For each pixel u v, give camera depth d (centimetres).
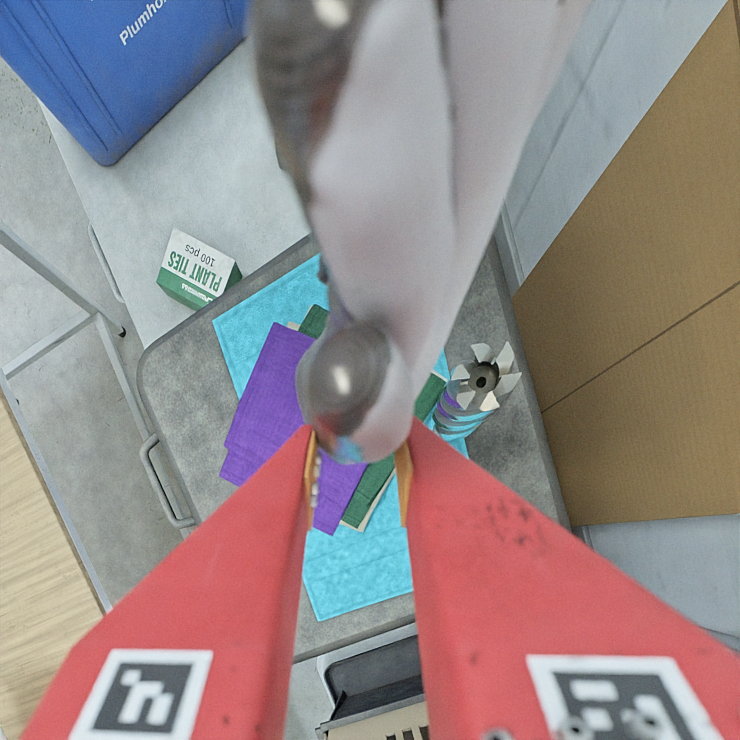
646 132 47.1
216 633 7.0
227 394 51.4
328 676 85.1
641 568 82.1
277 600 7.7
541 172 70.3
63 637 72.0
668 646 5.8
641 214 51.0
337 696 86.1
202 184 62.1
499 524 8.2
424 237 5.0
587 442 75.8
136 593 8.1
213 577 8.2
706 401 51.8
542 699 5.5
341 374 5.9
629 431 65.4
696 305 48.7
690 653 5.6
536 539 7.8
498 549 7.7
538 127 67.3
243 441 51.9
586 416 73.5
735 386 47.9
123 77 53.7
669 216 48.0
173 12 50.0
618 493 72.9
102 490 128.3
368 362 5.8
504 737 5.1
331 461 49.1
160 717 6.0
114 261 67.6
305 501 11.2
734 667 5.5
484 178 5.8
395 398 6.3
